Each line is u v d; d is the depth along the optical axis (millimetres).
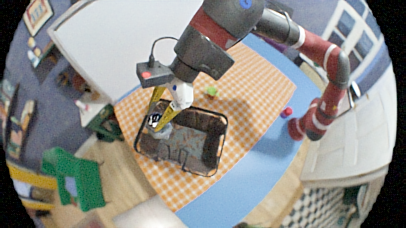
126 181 1289
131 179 1308
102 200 932
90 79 574
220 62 184
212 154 601
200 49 162
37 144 510
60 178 688
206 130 744
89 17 329
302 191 1110
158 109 646
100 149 1468
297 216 926
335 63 177
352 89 233
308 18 824
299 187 1151
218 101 876
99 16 371
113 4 376
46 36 268
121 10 438
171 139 741
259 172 647
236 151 716
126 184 1270
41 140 579
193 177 652
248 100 878
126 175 1327
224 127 565
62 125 872
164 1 558
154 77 164
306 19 860
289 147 703
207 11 128
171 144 725
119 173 1331
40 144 565
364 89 480
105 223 915
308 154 1313
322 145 1079
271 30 248
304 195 1073
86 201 667
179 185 630
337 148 758
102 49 532
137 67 165
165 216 1067
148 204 1131
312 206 934
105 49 548
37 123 488
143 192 1240
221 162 689
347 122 703
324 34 824
